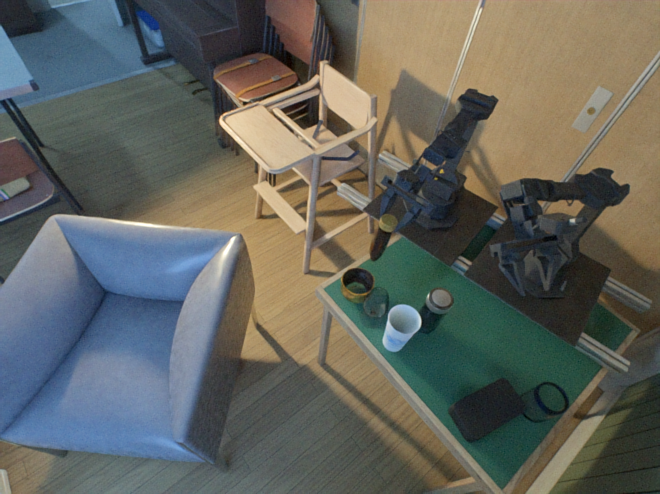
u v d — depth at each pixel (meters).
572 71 1.305
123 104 2.922
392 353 1.119
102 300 1.428
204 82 2.996
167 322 1.357
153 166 2.532
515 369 1.113
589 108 1.314
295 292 2.022
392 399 1.720
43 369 1.184
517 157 1.624
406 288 1.257
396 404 1.708
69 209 2.267
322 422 1.644
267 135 1.571
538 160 1.556
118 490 1.454
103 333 1.313
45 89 2.977
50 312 1.190
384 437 1.623
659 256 1.370
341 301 1.213
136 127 2.766
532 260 1.211
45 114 2.791
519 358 1.134
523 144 1.574
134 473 1.490
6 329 1.095
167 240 1.299
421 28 1.690
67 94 2.953
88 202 2.309
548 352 1.151
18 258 2.043
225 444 1.570
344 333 1.898
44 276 1.207
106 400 1.189
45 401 1.197
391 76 1.966
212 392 1.112
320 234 2.270
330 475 1.527
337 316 1.202
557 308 1.192
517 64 1.438
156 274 1.308
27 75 1.791
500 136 1.639
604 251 1.521
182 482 1.482
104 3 3.943
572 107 1.360
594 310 1.251
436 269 1.311
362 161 1.842
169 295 1.362
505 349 1.149
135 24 3.034
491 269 1.268
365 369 1.795
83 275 1.307
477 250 1.373
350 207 2.418
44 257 1.233
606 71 1.229
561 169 1.499
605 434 1.449
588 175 0.920
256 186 2.034
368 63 2.051
